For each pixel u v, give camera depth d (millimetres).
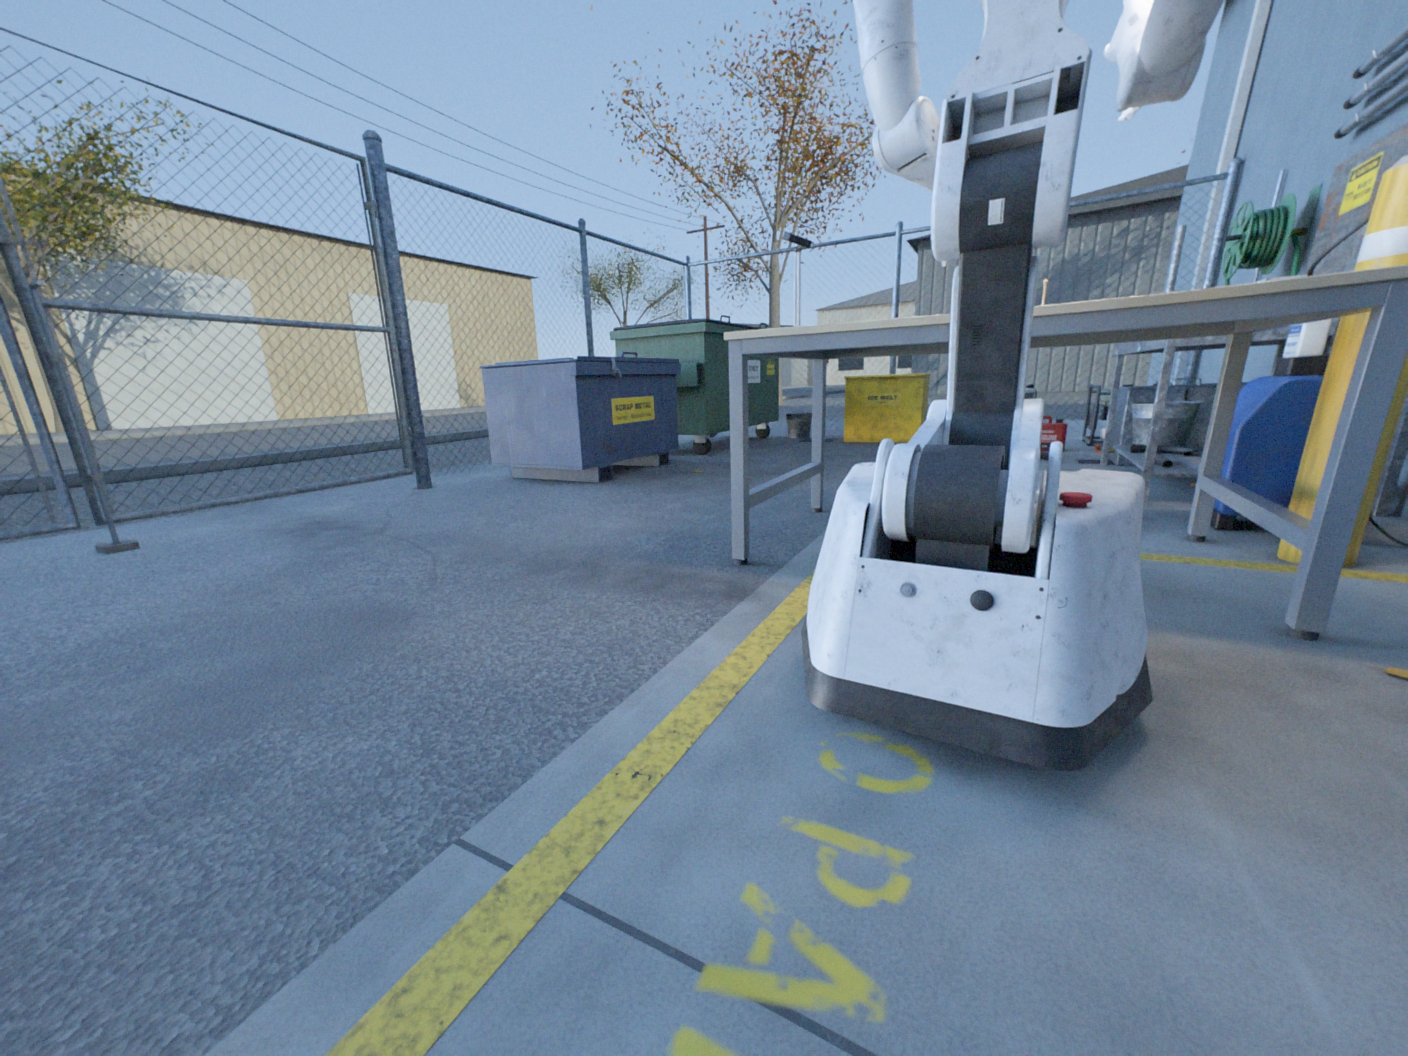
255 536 2540
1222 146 4297
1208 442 1844
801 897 657
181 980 604
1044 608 770
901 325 1452
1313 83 3241
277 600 1713
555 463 3523
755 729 981
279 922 658
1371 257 1495
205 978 603
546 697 1112
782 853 719
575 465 3449
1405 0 2525
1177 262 2973
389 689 1166
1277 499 1916
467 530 2489
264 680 1225
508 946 614
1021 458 795
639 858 722
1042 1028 522
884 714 870
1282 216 3007
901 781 838
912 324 1439
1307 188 3110
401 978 587
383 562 2061
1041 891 653
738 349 1697
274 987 588
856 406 5192
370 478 3327
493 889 685
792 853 719
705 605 1542
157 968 618
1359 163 2607
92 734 1058
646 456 4215
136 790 898
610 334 4760
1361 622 1293
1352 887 658
